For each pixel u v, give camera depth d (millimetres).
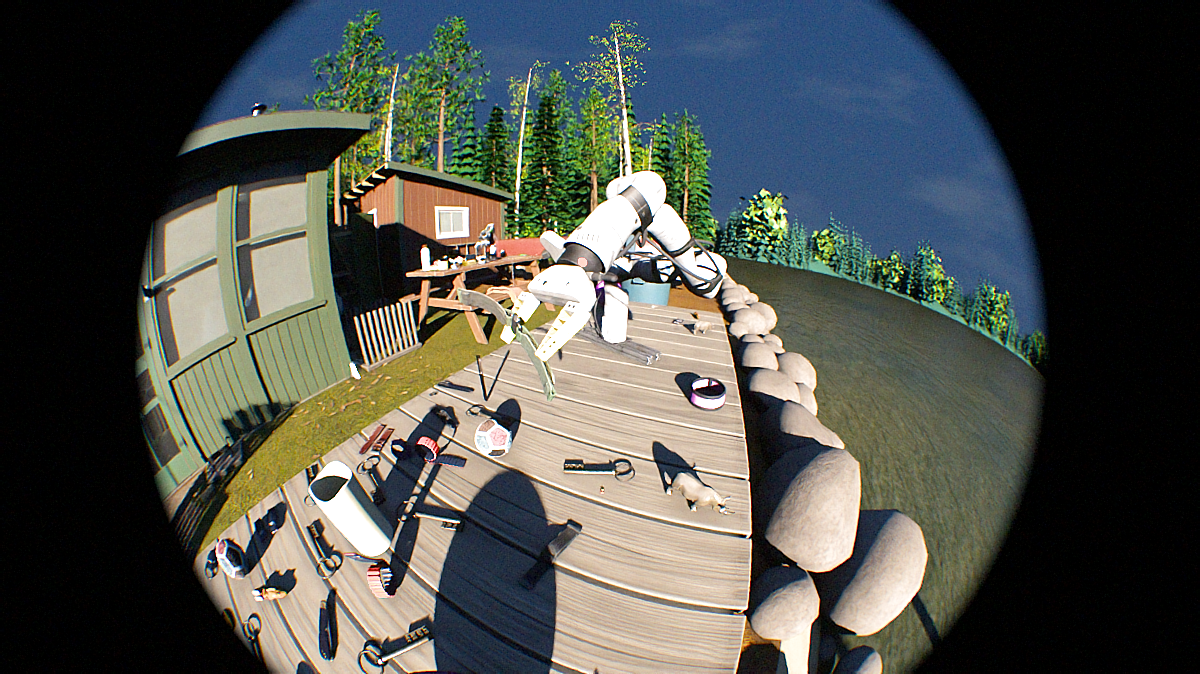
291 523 228
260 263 863
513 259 3142
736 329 2945
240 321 767
